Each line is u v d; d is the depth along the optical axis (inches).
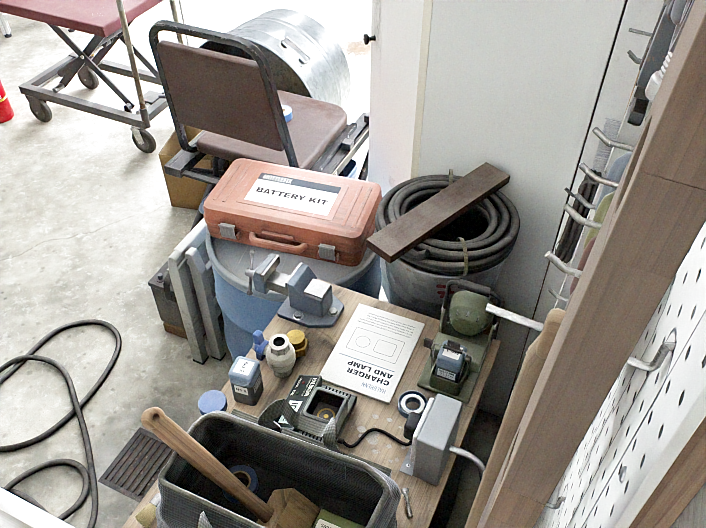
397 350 52.39
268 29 103.40
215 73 73.62
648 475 11.22
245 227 67.45
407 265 53.87
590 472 18.65
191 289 79.94
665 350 12.57
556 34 48.51
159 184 115.39
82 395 84.73
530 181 57.74
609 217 9.06
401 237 51.04
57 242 105.08
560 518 22.48
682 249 7.55
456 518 73.04
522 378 14.53
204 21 160.20
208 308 80.88
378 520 35.36
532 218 60.23
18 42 153.13
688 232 7.38
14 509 41.95
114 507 74.21
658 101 7.73
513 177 58.23
